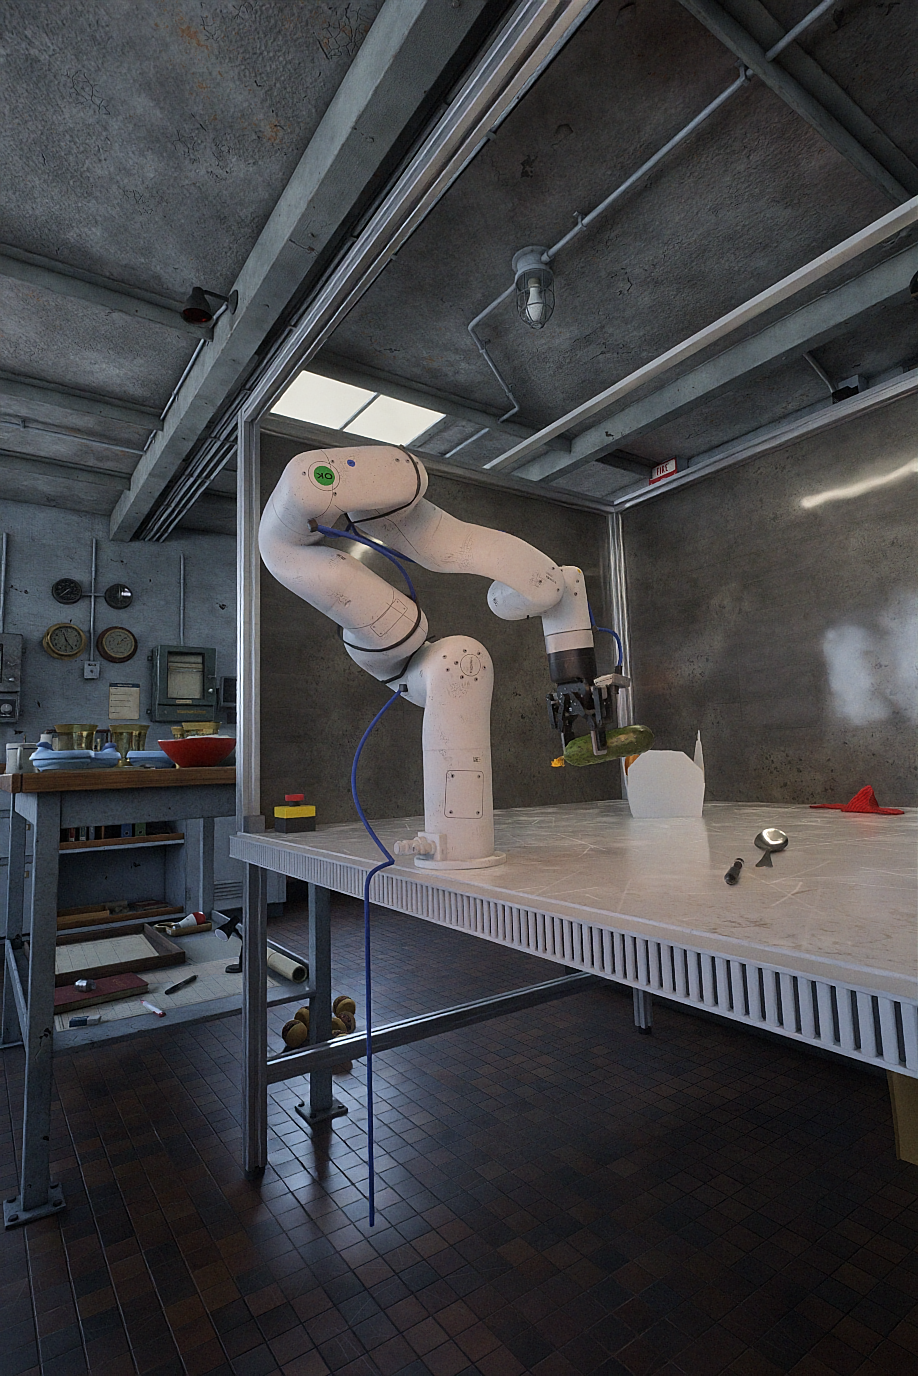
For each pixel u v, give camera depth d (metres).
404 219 1.056
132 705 4.090
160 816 1.591
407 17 1.311
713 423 3.228
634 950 0.568
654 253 2.121
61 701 3.885
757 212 1.973
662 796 1.546
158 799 1.592
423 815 1.837
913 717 1.594
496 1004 1.841
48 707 3.845
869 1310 1.063
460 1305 1.100
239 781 1.563
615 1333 1.037
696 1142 1.539
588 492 4.017
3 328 2.372
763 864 0.846
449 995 2.563
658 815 1.552
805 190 1.902
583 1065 1.943
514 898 0.716
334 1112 1.711
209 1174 1.480
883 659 1.652
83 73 1.518
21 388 2.685
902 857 0.878
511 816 1.719
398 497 0.893
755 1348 1.003
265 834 1.467
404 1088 1.841
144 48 1.470
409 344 2.540
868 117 1.682
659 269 2.192
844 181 1.876
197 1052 2.122
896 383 1.615
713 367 2.689
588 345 2.583
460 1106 1.735
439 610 1.938
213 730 2.088
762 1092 1.755
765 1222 1.270
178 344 2.494
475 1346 1.022
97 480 3.505
